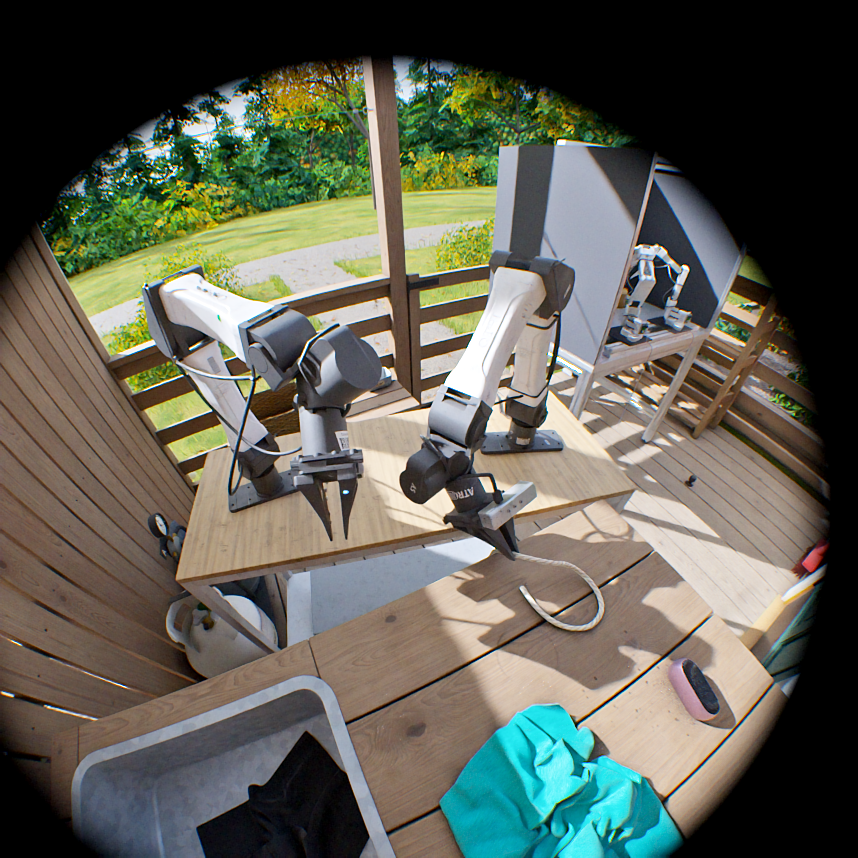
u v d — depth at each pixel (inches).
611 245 34.08
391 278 57.45
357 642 19.42
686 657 16.29
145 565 42.07
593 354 43.90
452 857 12.29
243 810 18.59
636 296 42.69
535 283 14.94
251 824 18.04
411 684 17.61
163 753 17.47
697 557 54.36
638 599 18.99
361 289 56.89
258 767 20.37
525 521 26.25
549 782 13.29
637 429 78.61
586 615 18.86
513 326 16.04
